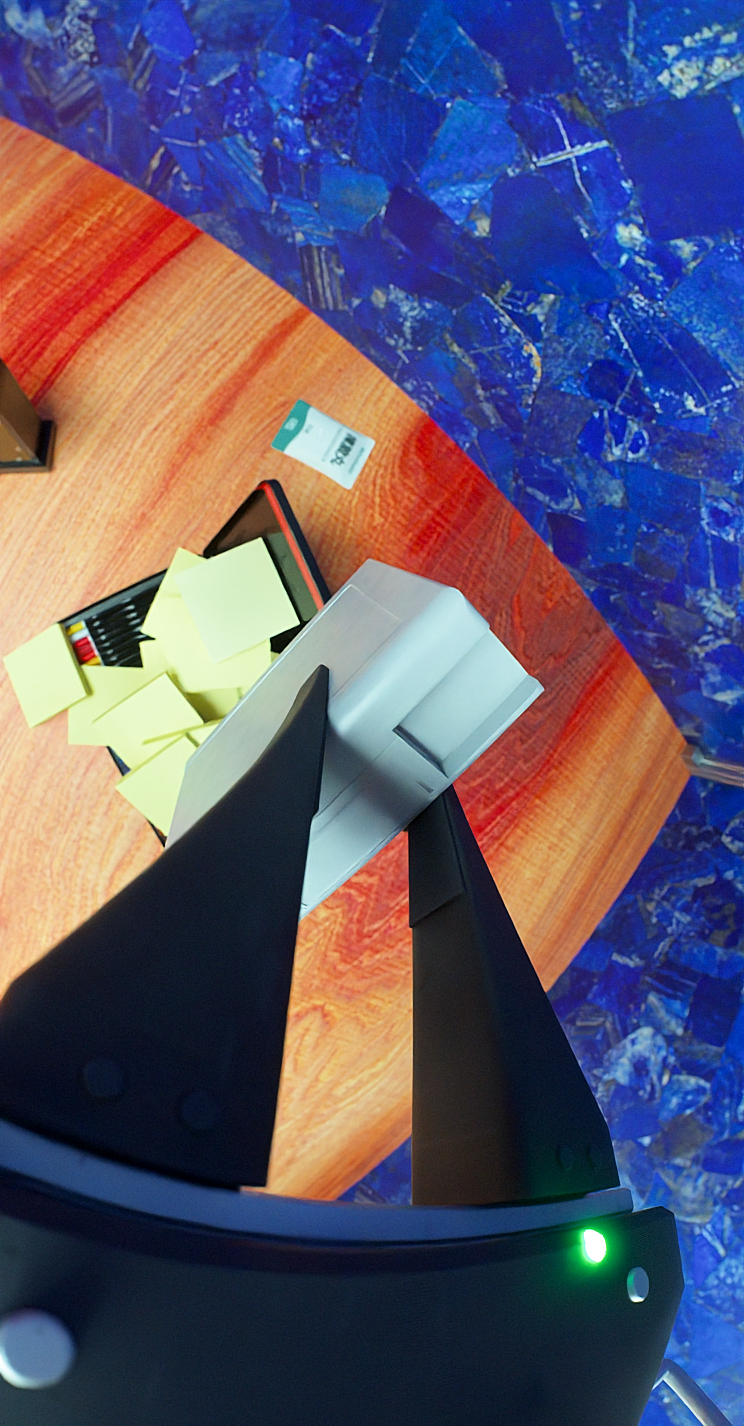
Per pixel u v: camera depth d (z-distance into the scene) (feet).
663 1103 1.326
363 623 0.487
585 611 1.983
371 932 1.829
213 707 1.331
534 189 0.684
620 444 1.204
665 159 0.456
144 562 1.460
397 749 0.404
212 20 0.483
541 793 2.002
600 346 0.969
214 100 0.752
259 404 1.505
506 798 1.947
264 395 1.506
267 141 0.856
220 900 0.190
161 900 0.171
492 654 0.414
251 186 1.049
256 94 0.703
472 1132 0.194
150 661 1.259
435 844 0.391
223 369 1.452
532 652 1.915
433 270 1.066
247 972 0.170
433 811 0.424
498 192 0.738
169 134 0.921
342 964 1.808
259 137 0.850
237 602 1.192
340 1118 1.909
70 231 1.190
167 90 0.742
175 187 1.161
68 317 1.260
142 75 0.693
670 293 0.714
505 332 1.128
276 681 0.608
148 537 1.455
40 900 1.449
